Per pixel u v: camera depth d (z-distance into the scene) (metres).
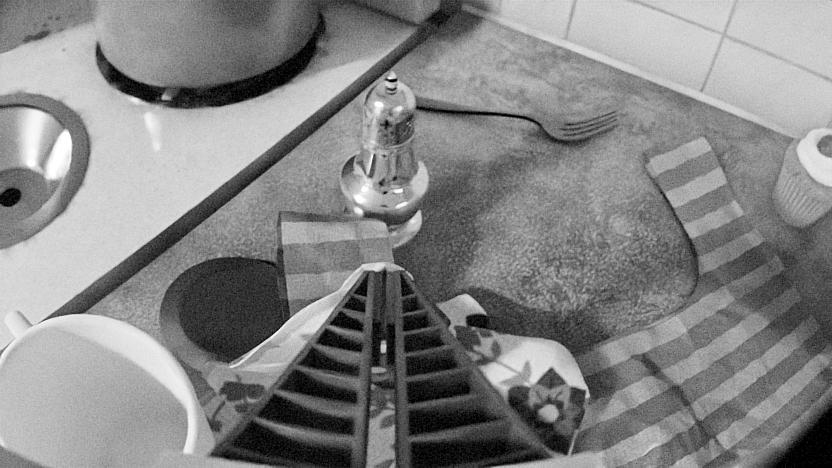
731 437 0.183
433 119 0.444
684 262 0.310
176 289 0.285
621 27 0.495
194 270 0.299
